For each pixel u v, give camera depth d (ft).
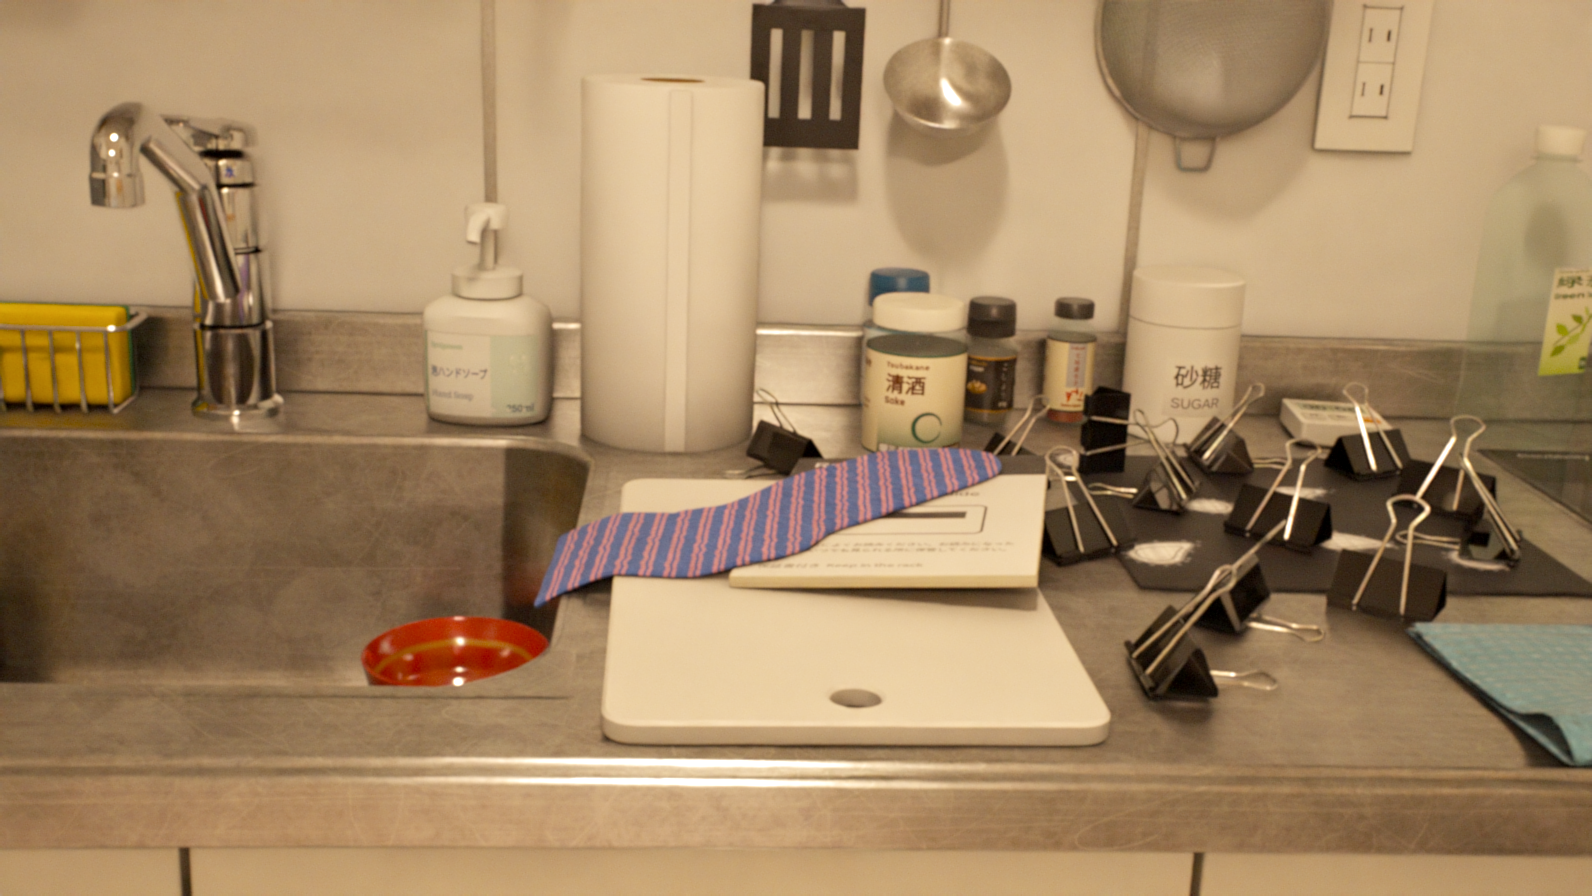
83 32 3.728
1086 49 3.862
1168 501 3.316
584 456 3.536
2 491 3.589
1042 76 3.873
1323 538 3.143
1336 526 3.252
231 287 3.569
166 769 2.143
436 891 2.223
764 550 2.800
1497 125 3.966
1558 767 2.309
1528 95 3.951
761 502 3.076
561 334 3.919
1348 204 3.997
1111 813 2.213
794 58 3.705
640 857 2.227
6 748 2.184
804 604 2.669
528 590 3.696
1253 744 2.335
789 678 2.393
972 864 2.259
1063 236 3.978
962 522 2.915
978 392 3.841
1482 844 2.256
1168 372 3.751
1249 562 2.800
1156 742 2.328
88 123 3.781
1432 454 3.802
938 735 2.278
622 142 3.412
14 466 3.578
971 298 4.006
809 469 3.294
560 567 2.878
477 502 3.655
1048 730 2.289
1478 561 3.090
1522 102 3.955
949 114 3.790
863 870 2.252
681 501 3.145
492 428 3.701
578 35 3.789
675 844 2.189
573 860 2.223
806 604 2.669
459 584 3.696
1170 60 3.880
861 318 4.004
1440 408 4.094
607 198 3.463
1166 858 2.273
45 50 3.734
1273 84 3.909
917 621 2.619
